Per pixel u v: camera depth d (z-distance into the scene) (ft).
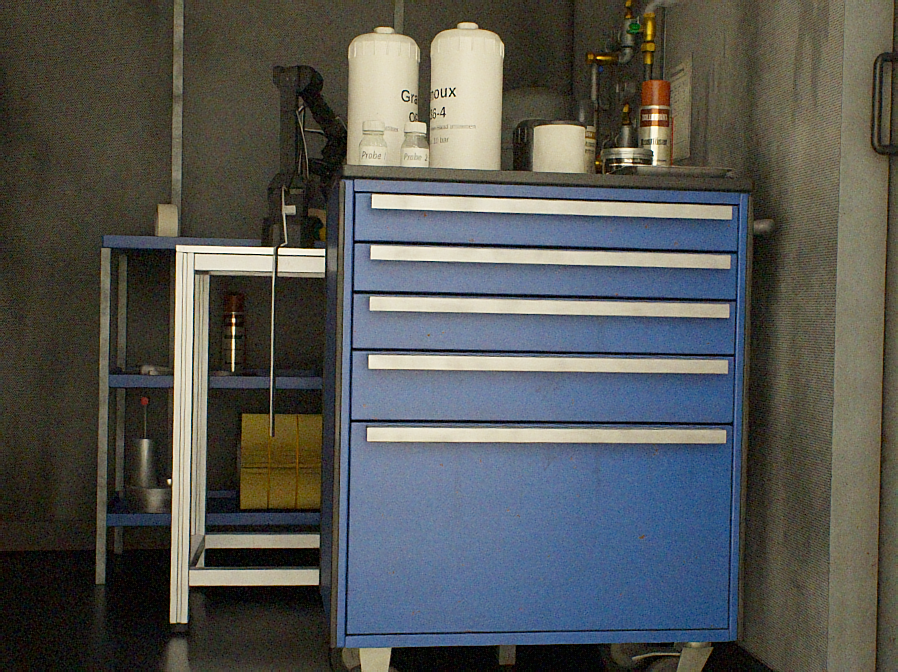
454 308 6.772
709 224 7.086
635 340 7.039
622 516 7.051
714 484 7.125
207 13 12.265
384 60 7.579
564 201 6.847
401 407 6.855
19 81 12.025
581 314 6.876
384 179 6.792
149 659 8.490
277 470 11.194
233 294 12.363
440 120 7.492
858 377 6.839
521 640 6.983
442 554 6.907
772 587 7.603
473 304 6.787
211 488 12.375
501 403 6.935
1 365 12.060
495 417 6.932
